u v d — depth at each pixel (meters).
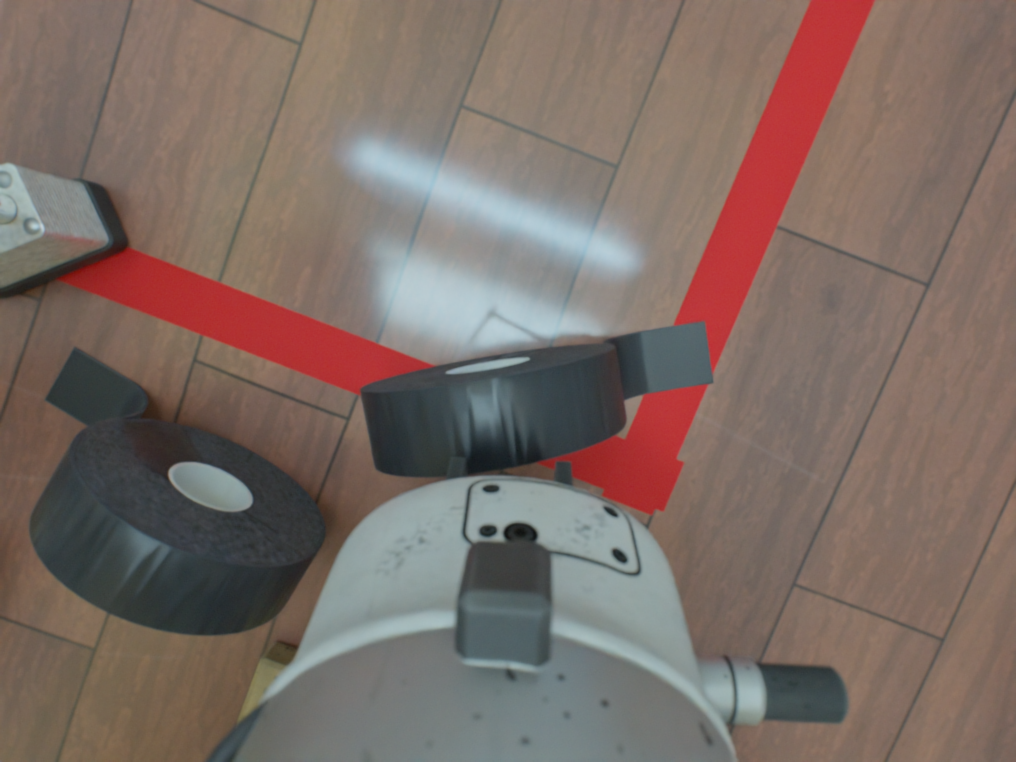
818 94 0.246
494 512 0.125
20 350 0.258
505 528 0.120
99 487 0.185
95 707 0.272
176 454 0.225
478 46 0.245
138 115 0.249
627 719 0.078
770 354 0.256
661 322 0.255
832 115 0.247
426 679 0.078
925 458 0.259
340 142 0.249
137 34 0.246
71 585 0.180
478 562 0.085
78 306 0.256
